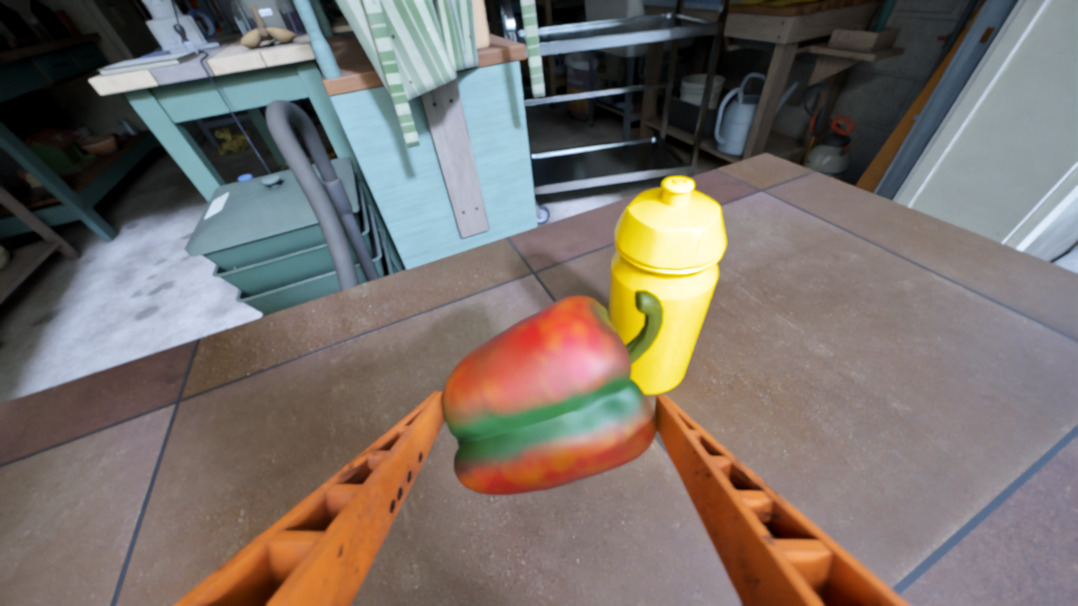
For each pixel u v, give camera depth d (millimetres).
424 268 492
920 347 338
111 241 2149
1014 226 829
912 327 356
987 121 811
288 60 1044
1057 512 237
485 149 963
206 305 1625
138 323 1573
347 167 1116
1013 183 808
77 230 2299
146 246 2068
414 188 947
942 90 917
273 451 315
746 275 430
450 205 1018
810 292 401
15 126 2432
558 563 241
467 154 931
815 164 1732
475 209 1036
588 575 235
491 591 233
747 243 474
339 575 79
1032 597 209
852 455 274
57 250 1976
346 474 98
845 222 491
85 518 286
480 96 879
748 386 324
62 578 256
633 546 244
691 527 249
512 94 906
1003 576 217
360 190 1194
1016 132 779
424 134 878
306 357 392
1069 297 367
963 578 218
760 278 424
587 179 1758
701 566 233
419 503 275
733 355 349
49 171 1910
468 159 940
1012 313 358
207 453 319
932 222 475
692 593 224
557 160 1972
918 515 243
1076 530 229
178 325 1541
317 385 363
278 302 1019
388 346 394
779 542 77
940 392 305
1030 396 296
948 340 341
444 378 357
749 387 323
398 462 110
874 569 225
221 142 3414
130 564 260
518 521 261
